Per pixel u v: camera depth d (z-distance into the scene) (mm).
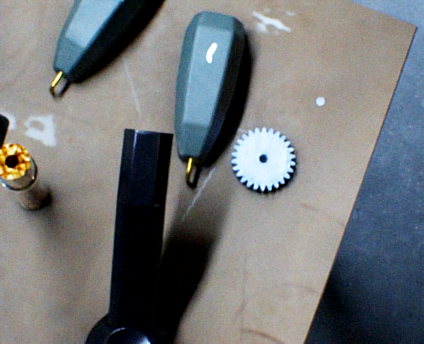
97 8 1099
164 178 1009
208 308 1095
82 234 1106
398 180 1941
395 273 1911
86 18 1100
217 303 1096
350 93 1137
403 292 1905
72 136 1124
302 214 1114
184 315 1094
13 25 1145
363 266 1912
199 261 1104
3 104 1129
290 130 1129
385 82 1140
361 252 1917
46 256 1102
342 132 1130
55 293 1095
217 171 1120
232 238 1108
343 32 1149
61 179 1116
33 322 1090
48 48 1141
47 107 1129
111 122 1128
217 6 1152
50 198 1112
